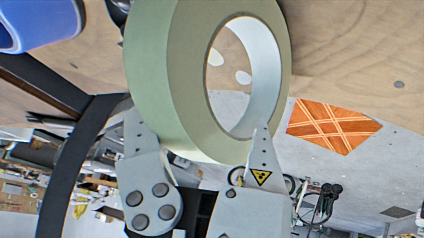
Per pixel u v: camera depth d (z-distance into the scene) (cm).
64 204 9.3
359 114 93.9
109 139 43.9
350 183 225.9
